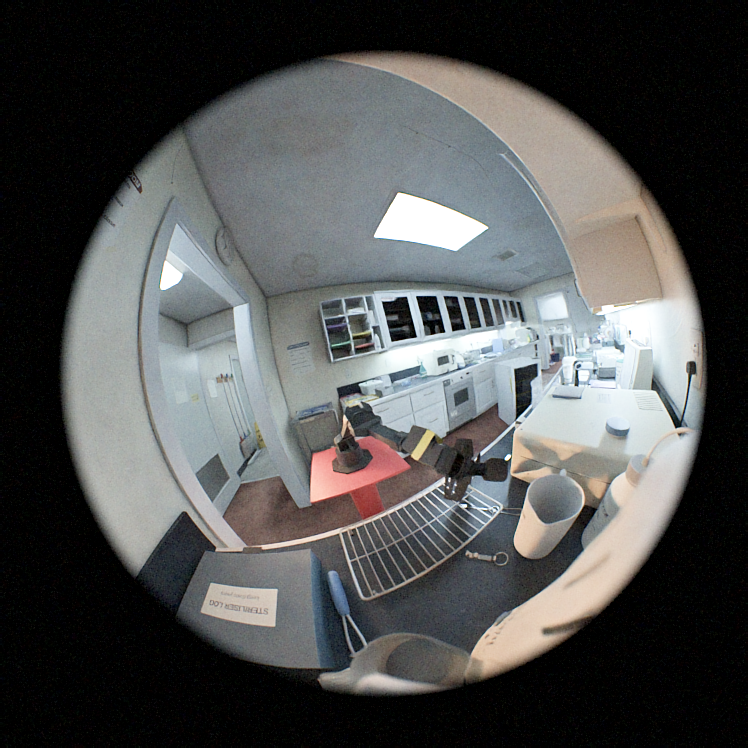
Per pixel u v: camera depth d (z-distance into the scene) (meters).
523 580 0.087
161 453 0.175
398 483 1.490
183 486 0.199
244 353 1.117
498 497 0.304
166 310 0.837
